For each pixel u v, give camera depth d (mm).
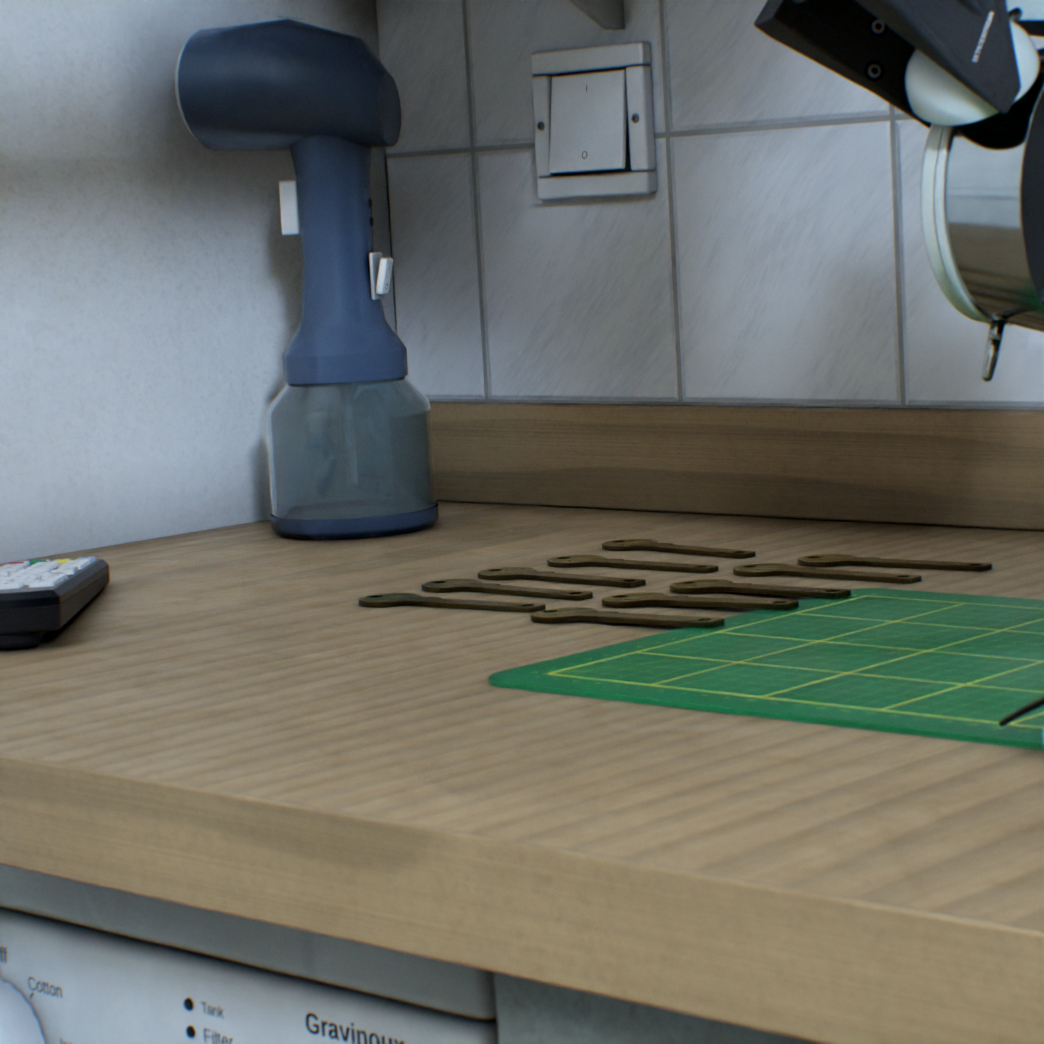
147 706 973
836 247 1391
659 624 1081
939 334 1354
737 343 1445
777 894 670
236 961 910
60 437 1445
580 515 1490
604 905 712
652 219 1475
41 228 1429
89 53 1447
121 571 1359
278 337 1556
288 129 1427
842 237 1388
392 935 772
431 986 841
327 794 808
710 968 689
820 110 1387
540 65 1504
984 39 952
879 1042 654
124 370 1475
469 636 1091
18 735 931
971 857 690
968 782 776
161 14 1482
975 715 862
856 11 1004
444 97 1572
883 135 1362
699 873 689
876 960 651
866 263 1380
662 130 1462
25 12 1416
